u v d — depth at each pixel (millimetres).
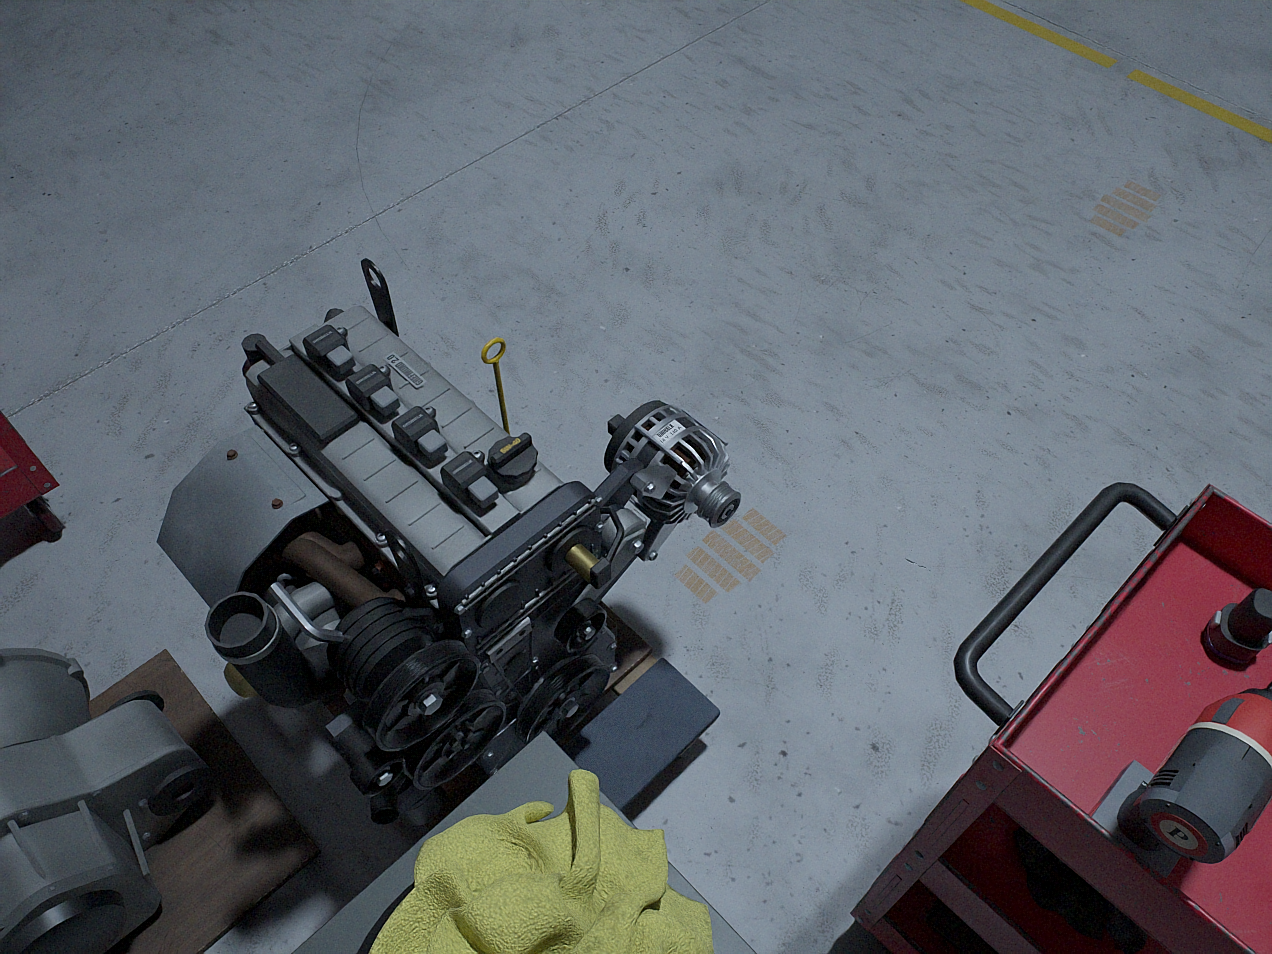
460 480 1064
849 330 2291
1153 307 2345
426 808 1359
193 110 2772
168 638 1814
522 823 688
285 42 2979
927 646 1818
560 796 790
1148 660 1001
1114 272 2415
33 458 1753
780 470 2052
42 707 1448
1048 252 2456
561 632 1216
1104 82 2894
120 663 1784
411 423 1109
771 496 2013
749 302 2343
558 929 633
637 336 2274
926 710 1745
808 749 1701
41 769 1382
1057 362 2238
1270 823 906
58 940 1297
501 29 3032
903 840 1613
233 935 1520
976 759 891
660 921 638
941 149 2698
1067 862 882
